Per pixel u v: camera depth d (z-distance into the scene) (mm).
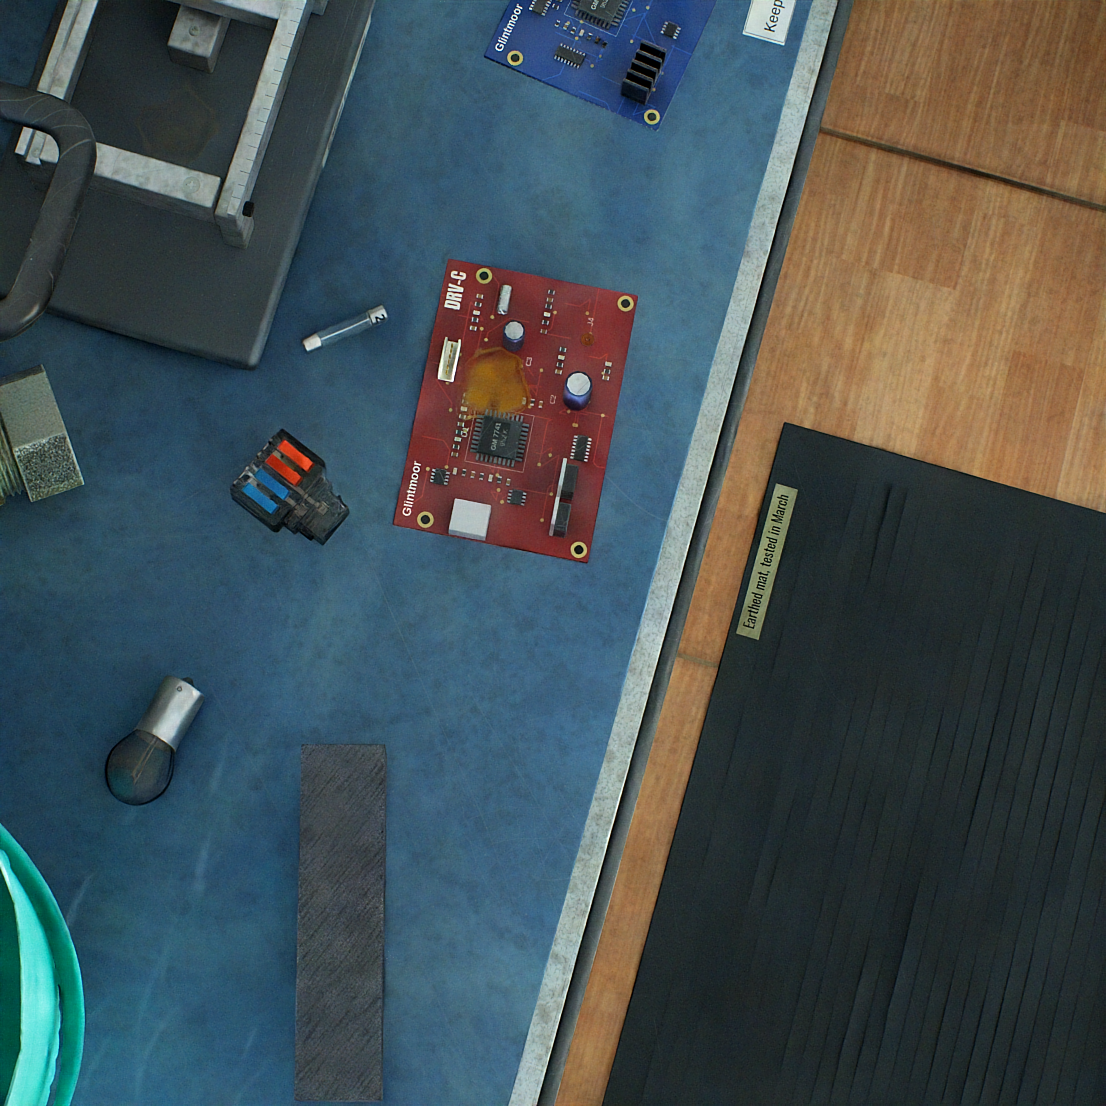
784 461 1698
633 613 850
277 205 866
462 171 885
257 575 848
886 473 1699
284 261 862
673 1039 1605
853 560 1683
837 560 1682
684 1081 1598
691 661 1666
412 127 888
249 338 854
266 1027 813
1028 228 1746
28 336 865
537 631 847
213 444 858
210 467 857
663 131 891
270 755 834
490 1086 812
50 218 629
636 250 880
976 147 1759
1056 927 1631
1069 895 1635
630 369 870
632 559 854
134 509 852
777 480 1695
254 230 863
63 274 857
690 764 1649
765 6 904
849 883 1632
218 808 829
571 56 893
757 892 1628
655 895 1629
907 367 1719
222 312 856
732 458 1699
